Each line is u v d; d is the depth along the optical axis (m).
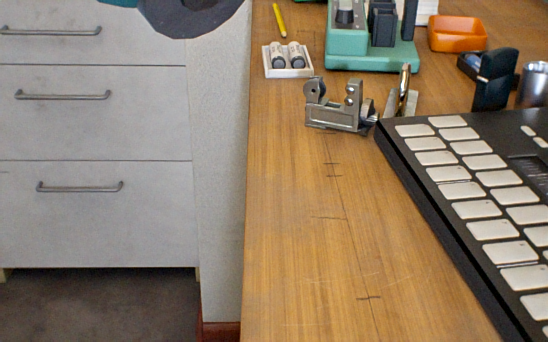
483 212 0.370
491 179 0.403
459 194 0.386
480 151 0.435
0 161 1.409
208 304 1.350
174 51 1.280
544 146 0.445
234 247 1.267
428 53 0.664
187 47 1.033
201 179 1.175
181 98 1.338
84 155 1.407
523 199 0.383
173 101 1.342
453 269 0.356
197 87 1.072
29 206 1.478
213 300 1.344
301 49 0.630
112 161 1.419
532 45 0.694
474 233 0.352
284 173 0.444
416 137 0.453
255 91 0.567
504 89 0.532
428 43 0.692
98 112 1.350
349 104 0.482
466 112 0.539
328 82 0.589
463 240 0.347
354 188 0.428
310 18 0.761
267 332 0.311
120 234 1.532
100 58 1.283
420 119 0.479
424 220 0.397
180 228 1.528
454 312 0.326
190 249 1.565
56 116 1.352
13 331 1.484
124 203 1.482
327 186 0.430
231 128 1.118
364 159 0.464
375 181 0.437
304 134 0.496
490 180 0.402
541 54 0.669
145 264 1.587
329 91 0.571
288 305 0.328
